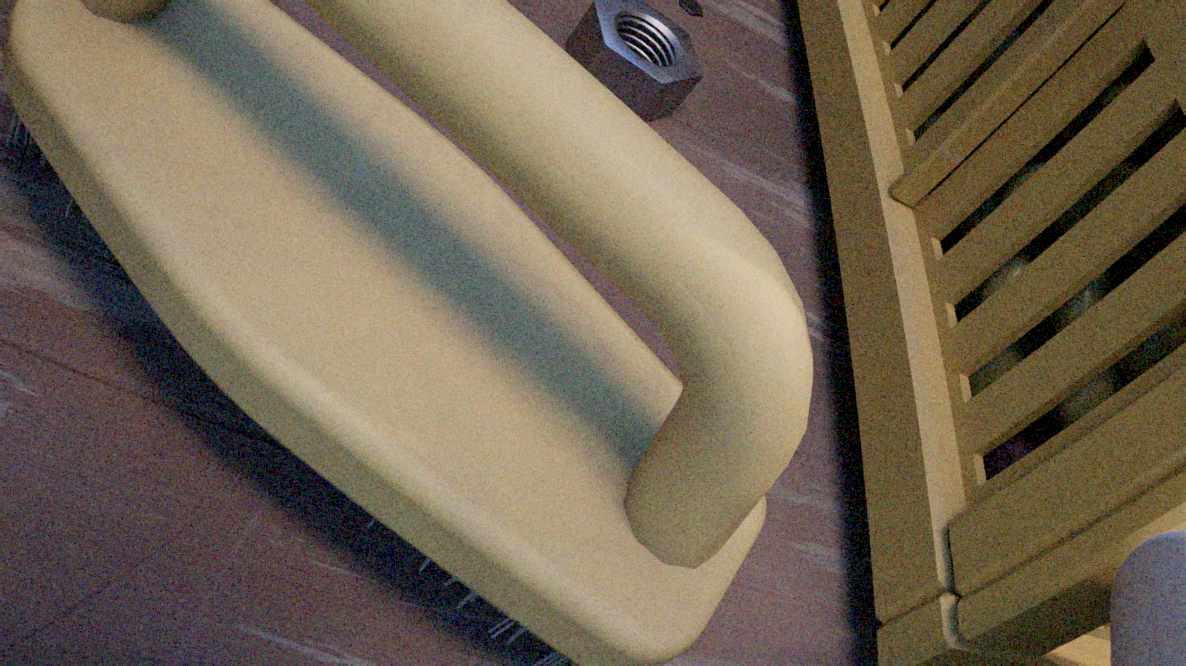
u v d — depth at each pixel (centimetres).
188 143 14.3
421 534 13.7
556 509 14.0
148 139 14.0
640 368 16.2
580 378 15.5
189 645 14.1
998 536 17.3
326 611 15.5
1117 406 16.8
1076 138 20.1
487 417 14.3
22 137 17.3
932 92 25.8
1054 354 18.8
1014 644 17.3
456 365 14.5
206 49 15.5
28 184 16.9
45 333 15.6
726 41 31.7
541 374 15.2
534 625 14.0
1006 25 23.7
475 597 16.7
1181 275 16.3
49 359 15.4
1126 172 19.8
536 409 14.8
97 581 13.9
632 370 16.1
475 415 14.2
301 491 16.5
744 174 27.9
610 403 15.5
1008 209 21.5
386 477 13.3
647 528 14.1
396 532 14.0
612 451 15.0
